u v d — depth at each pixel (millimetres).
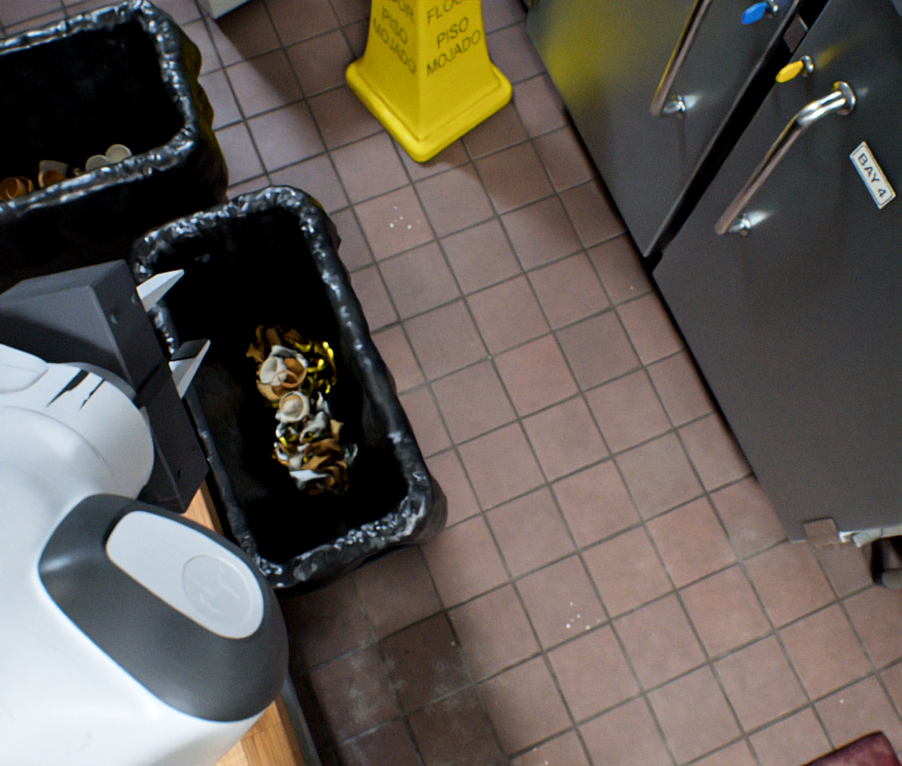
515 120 2035
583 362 1881
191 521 345
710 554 1779
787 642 1737
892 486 1188
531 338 1893
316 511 1460
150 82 1285
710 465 1828
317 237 1071
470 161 2005
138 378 436
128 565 308
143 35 1198
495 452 1821
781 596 1760
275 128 2011
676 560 1773
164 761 311
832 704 1707
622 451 1833
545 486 1808
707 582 1763
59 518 322
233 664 314
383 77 1927
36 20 2067
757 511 1805
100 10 1168
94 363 423
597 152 1748
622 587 1755
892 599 1765
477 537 1774
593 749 1672
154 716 299
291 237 1172
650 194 1579
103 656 294
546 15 1723
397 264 1928
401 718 1677
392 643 1713
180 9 2089
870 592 1768
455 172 1994
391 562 1755
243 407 1174
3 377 368
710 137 1291
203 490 913
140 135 1396
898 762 1677
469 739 1670
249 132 2007
